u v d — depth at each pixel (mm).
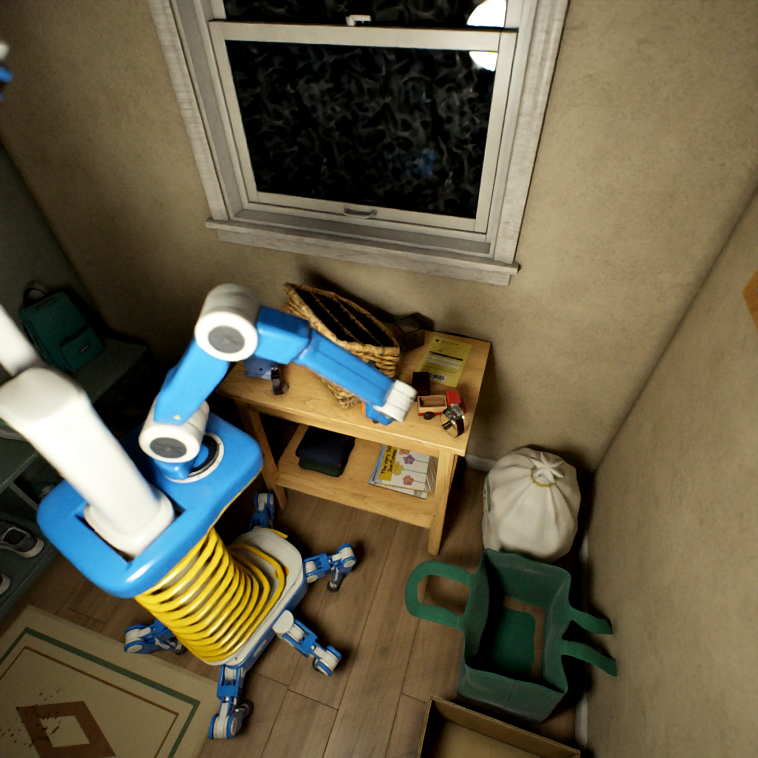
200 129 1330
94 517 880
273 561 1432
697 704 823
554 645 1272
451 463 1319
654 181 1072
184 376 775
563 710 1422
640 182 1082
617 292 1289
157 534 872
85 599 1677
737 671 736
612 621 1309
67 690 1472
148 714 1424
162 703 1444
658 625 1032
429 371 1432
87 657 1539
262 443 1612
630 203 1120
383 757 1347
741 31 858
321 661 1307
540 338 1477
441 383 1392
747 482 818
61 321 1774
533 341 1494
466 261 1326
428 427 1273
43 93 1422
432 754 1347
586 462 1817
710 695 792
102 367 1894
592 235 1202
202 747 1369
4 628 1611
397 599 1663
